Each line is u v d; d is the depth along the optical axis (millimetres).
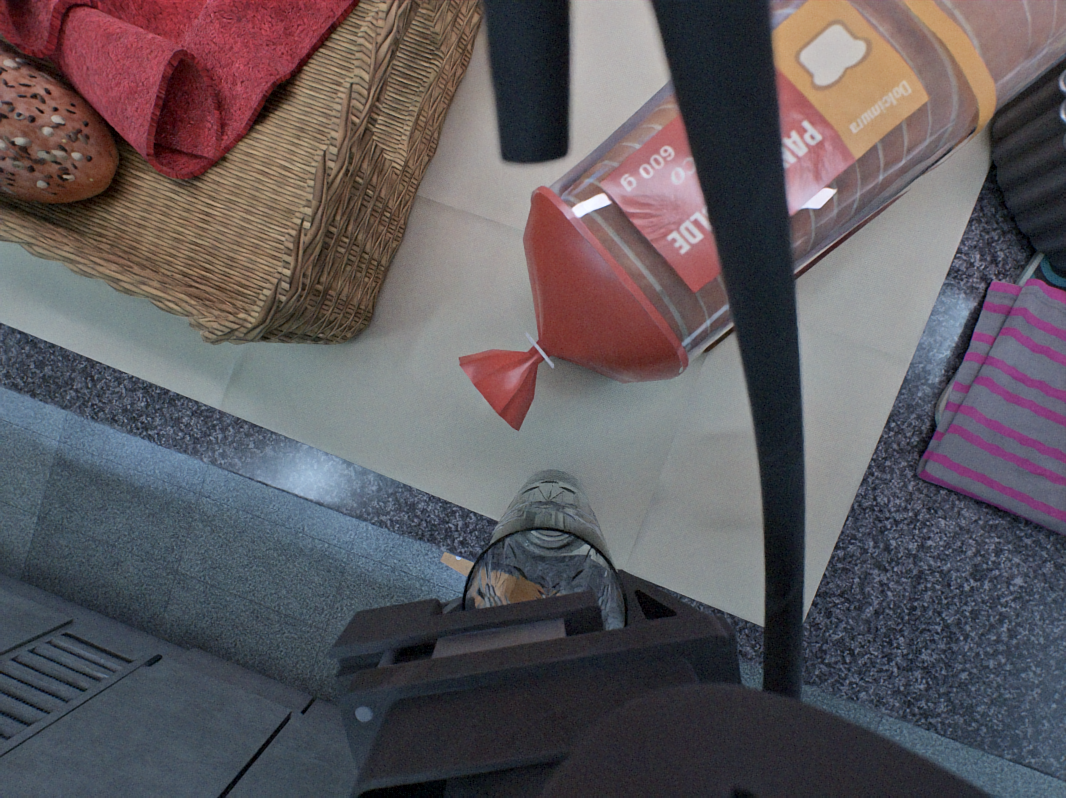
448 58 238
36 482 1288
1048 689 241
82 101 256
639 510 260
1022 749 242
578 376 263
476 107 266
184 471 1240
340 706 91
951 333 243
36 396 300
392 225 250
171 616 1251
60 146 245
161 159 268
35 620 1101
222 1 244
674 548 258
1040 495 231
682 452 257
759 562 254
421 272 271
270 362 282
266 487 1216
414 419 273
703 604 258
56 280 296
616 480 261
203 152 267
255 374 283
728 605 255
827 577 251
